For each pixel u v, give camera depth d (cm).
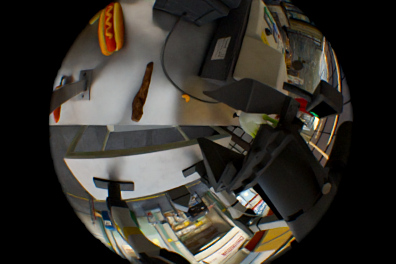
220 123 41.0
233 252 104.6
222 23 16.1
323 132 110.9
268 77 11.7
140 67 15.2
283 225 8.2
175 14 10.8
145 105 20.2
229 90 6.4
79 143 46.3
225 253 103.7
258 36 11.4
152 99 20.6
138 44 12.0
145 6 5.5
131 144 104.1
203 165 46.5
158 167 33.2
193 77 24.1
